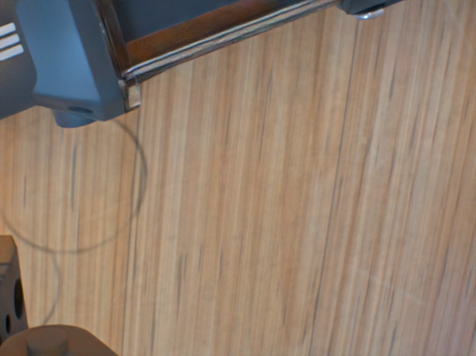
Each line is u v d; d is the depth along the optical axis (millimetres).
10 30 305
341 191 409
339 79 391
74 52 308
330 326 432
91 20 305
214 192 392
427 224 429
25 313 164
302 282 419
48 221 374
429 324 449
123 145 373
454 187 426
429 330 450
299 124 393
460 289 448
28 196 368
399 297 438
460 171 425
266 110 386
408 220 425
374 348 444
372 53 392
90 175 373
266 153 393
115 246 387
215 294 408
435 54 401
